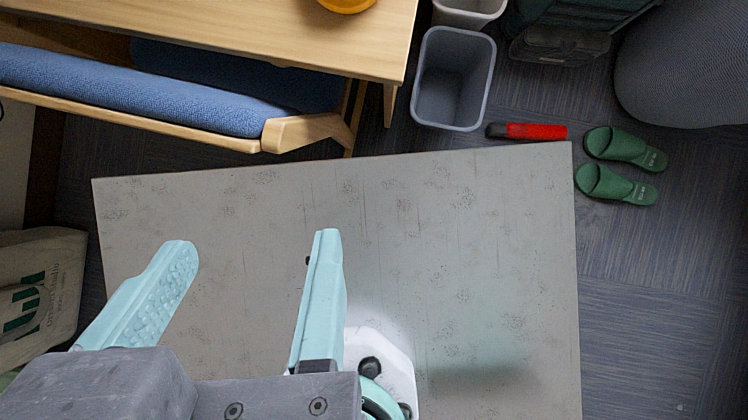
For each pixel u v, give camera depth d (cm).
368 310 44.0
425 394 44.7
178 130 37.6
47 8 42.0
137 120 37.6
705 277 120.0
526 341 44.1
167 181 43.1
